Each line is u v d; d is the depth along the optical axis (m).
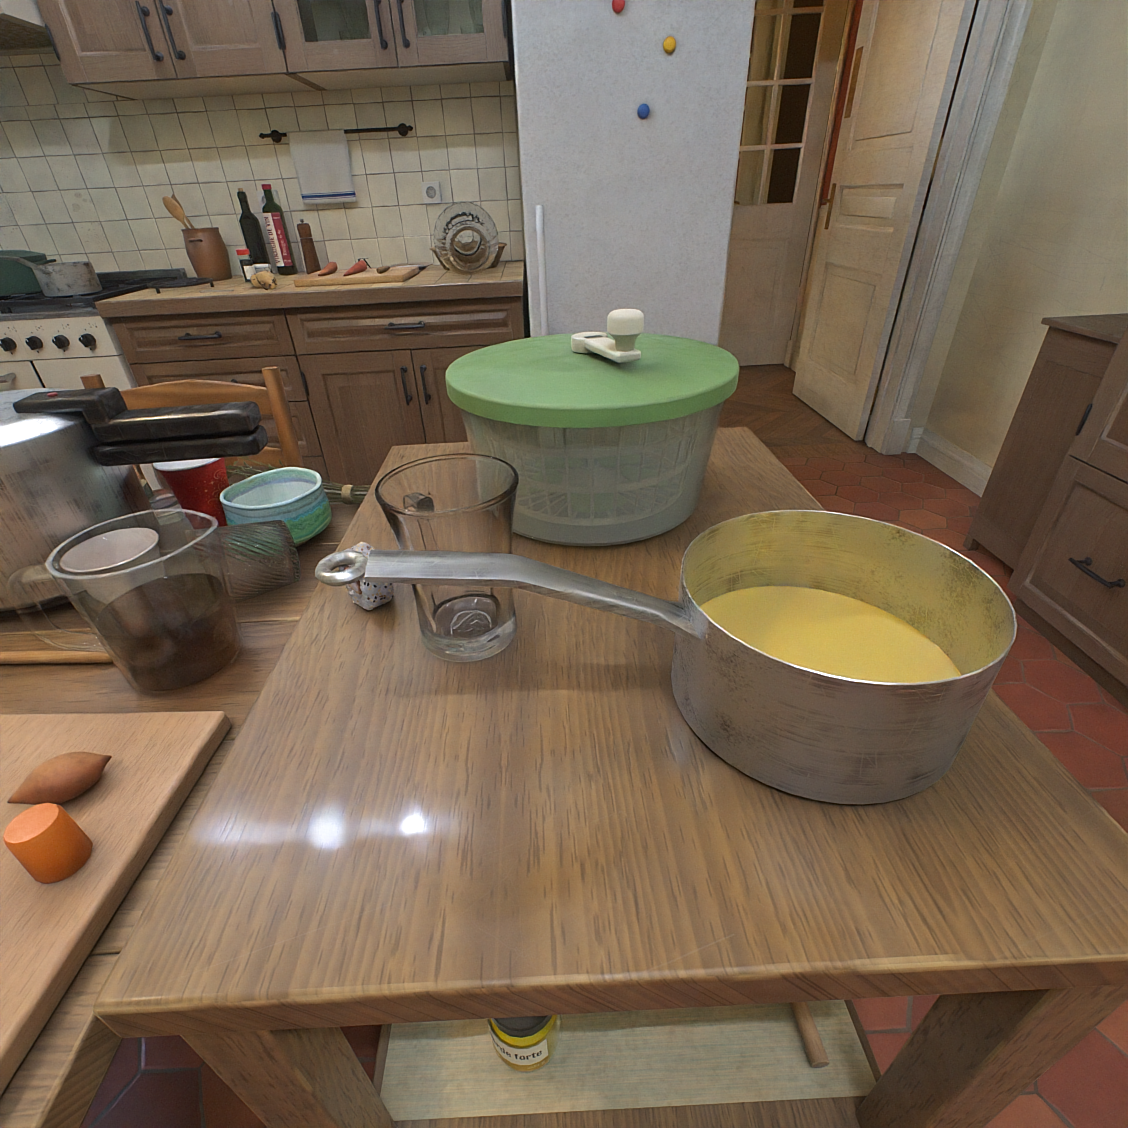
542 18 1.439
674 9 1.437
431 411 2.031
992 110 2.089
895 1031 0.914
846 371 3.005
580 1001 0.240
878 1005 0.944
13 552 0.577
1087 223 1.889
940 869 0.265
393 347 1.913
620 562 0.493
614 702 0.359
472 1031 0.538
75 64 1.700
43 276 1.830
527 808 0.300
